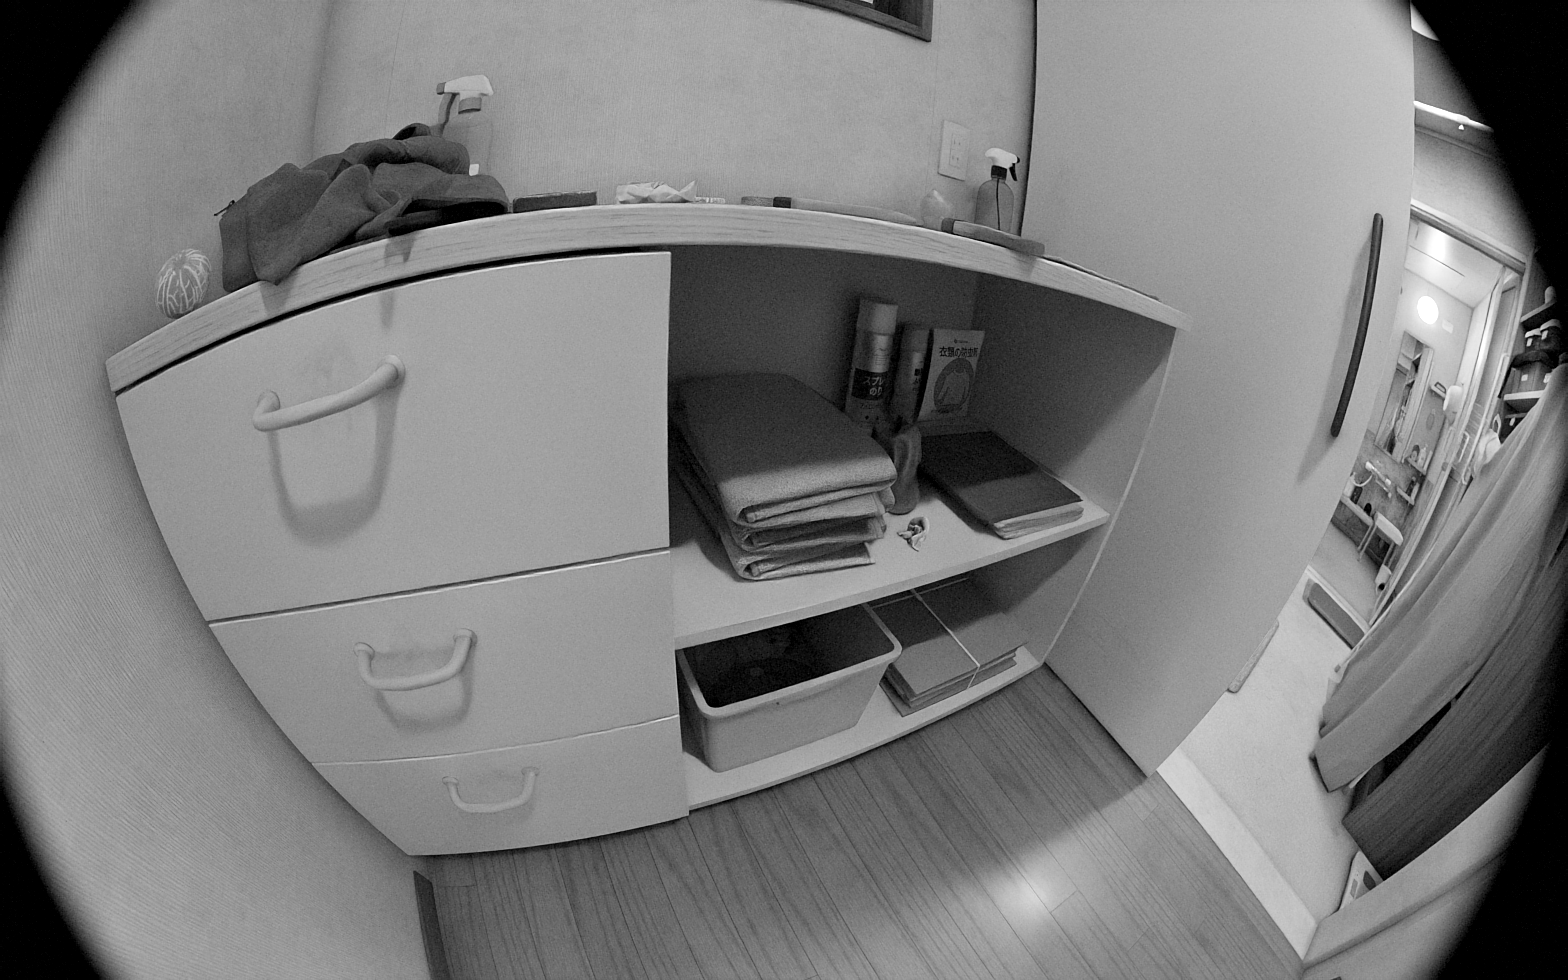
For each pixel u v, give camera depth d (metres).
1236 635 0.589
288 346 0.192
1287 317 0.421
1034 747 0.867
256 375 0.186
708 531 0.632
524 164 0.553
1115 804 0.725
